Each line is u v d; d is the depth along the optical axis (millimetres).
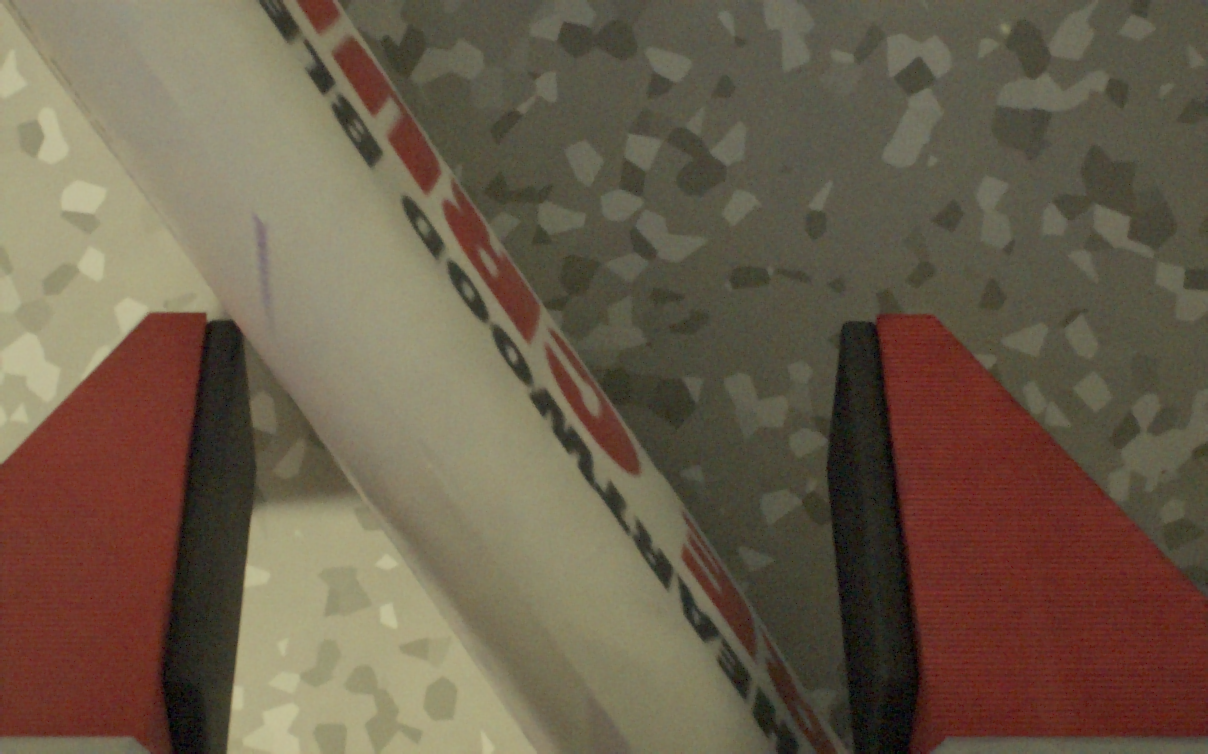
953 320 185
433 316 142
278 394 184
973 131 183
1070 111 183
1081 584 144
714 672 148
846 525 157
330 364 141
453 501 142
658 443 186
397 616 187
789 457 186
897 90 182
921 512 147
